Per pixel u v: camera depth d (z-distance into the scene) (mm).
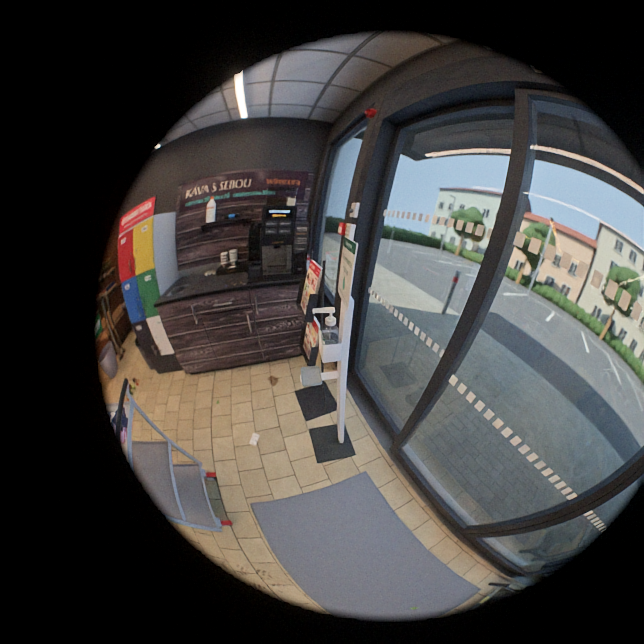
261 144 1087
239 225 1151
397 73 336
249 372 1416
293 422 1178
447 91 264
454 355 628
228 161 954
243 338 1262
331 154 1617
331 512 676
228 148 806
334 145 1480
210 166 804
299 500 679
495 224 418
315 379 693
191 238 851
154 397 550
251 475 686
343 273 544
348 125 1028
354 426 1307
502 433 486
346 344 645
